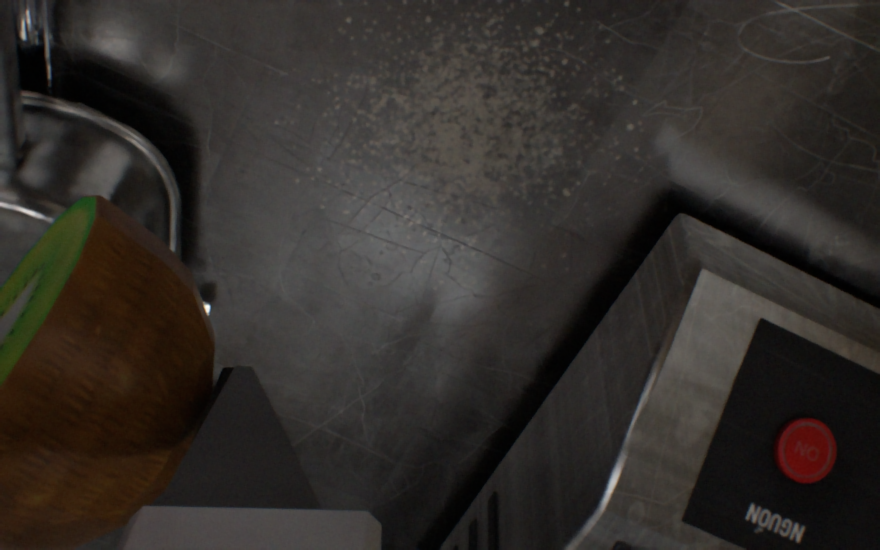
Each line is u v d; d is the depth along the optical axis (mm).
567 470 498
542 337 553
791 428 477
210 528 144
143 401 198
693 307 474
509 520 530
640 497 467
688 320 473
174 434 205
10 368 190
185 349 204
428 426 578
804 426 479
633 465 467
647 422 468
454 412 574
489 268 538
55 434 192
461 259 536
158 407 200
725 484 474
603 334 522
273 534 143
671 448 470
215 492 163
